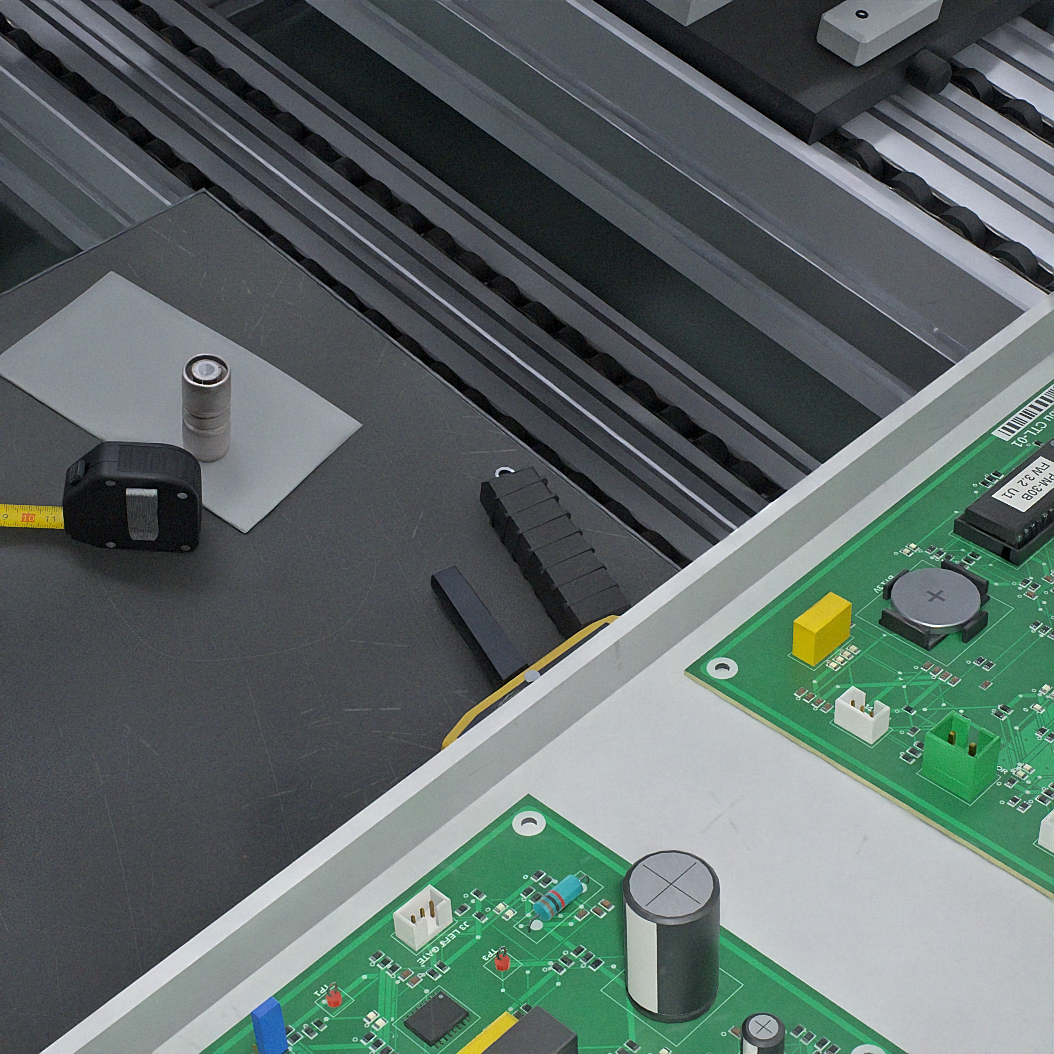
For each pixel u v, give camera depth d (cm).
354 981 42.8
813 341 131.9
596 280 225.6
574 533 99.5
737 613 50.8
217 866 88.4
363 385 107.0
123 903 86.8
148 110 189.3
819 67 127.9
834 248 126.7
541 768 47.3
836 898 44.2
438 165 234.7
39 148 190.2
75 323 107.2
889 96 132.9
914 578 50.3
